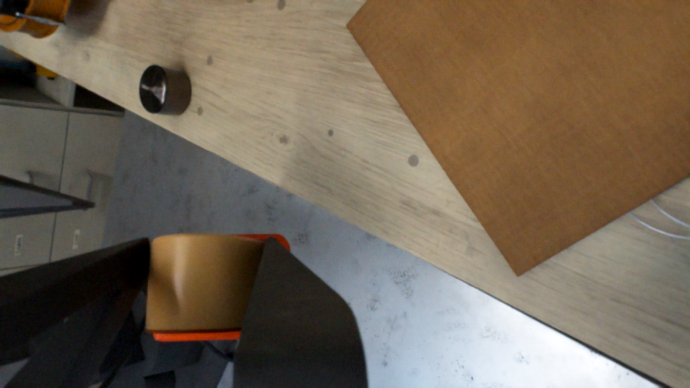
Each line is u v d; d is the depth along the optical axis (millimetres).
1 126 1310
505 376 414
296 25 387
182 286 121
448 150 309
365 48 343
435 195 322
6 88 1439
